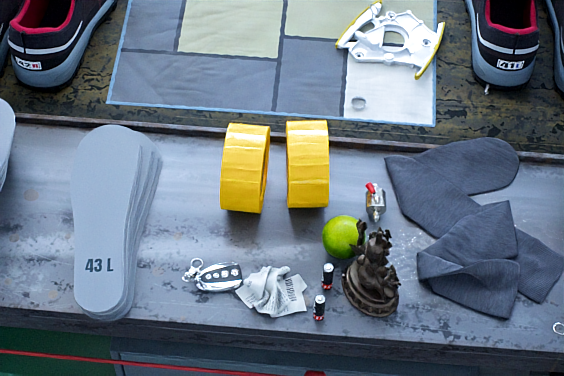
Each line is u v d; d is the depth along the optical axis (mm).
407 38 1727
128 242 1505
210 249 1537
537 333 1475
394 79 1689
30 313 1498
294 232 1552
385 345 1484
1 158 1496
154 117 1650
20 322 1524
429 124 1647
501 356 1483
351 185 1592
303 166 1485
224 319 1482
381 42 1714
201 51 1714
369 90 1678
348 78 1689
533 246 1536
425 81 1688
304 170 1485
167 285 1508
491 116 1656
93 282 1451
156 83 1681
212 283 1497
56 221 1557
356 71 1696
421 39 1717
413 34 1723
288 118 1651
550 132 1642
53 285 1506
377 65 1702
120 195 1519
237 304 1494
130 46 1718
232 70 1695
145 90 1675
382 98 1670
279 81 1685
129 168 1542
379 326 1479
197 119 1649
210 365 1607
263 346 1518
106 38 1727
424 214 1563
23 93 1671
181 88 1677
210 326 1481
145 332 1514
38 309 1487
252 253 1534
